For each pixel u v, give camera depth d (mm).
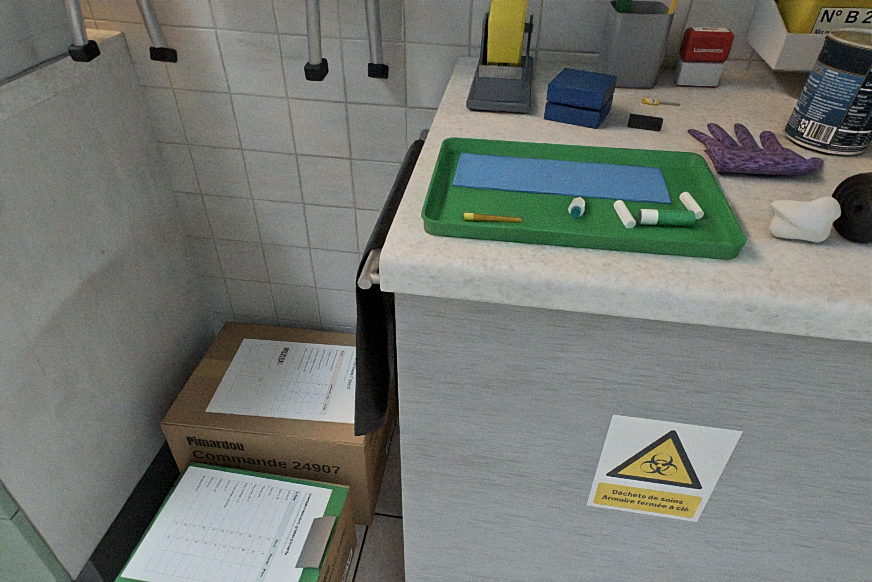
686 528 724
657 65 830
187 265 1301
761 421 597
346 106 1051
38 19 864
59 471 985
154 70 1063
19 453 899
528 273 497
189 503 1072
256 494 1087
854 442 596
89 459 1054
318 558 977
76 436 1015
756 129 740
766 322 487
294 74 1029
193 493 1088
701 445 631
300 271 1298
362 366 812
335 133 1085
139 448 1198
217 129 1116
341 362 1264
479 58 912
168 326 1252
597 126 732
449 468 723
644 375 583
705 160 628
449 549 837
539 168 637
